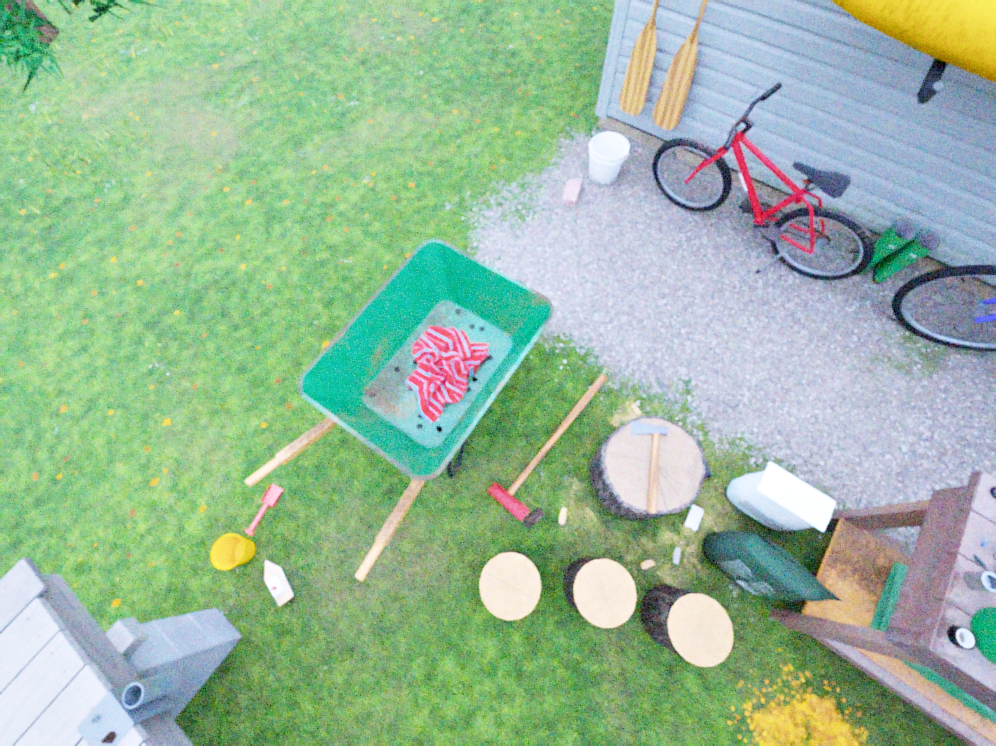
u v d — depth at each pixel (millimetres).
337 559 1967
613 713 1696
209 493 2108
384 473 2120
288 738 1699
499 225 2730
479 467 2115
